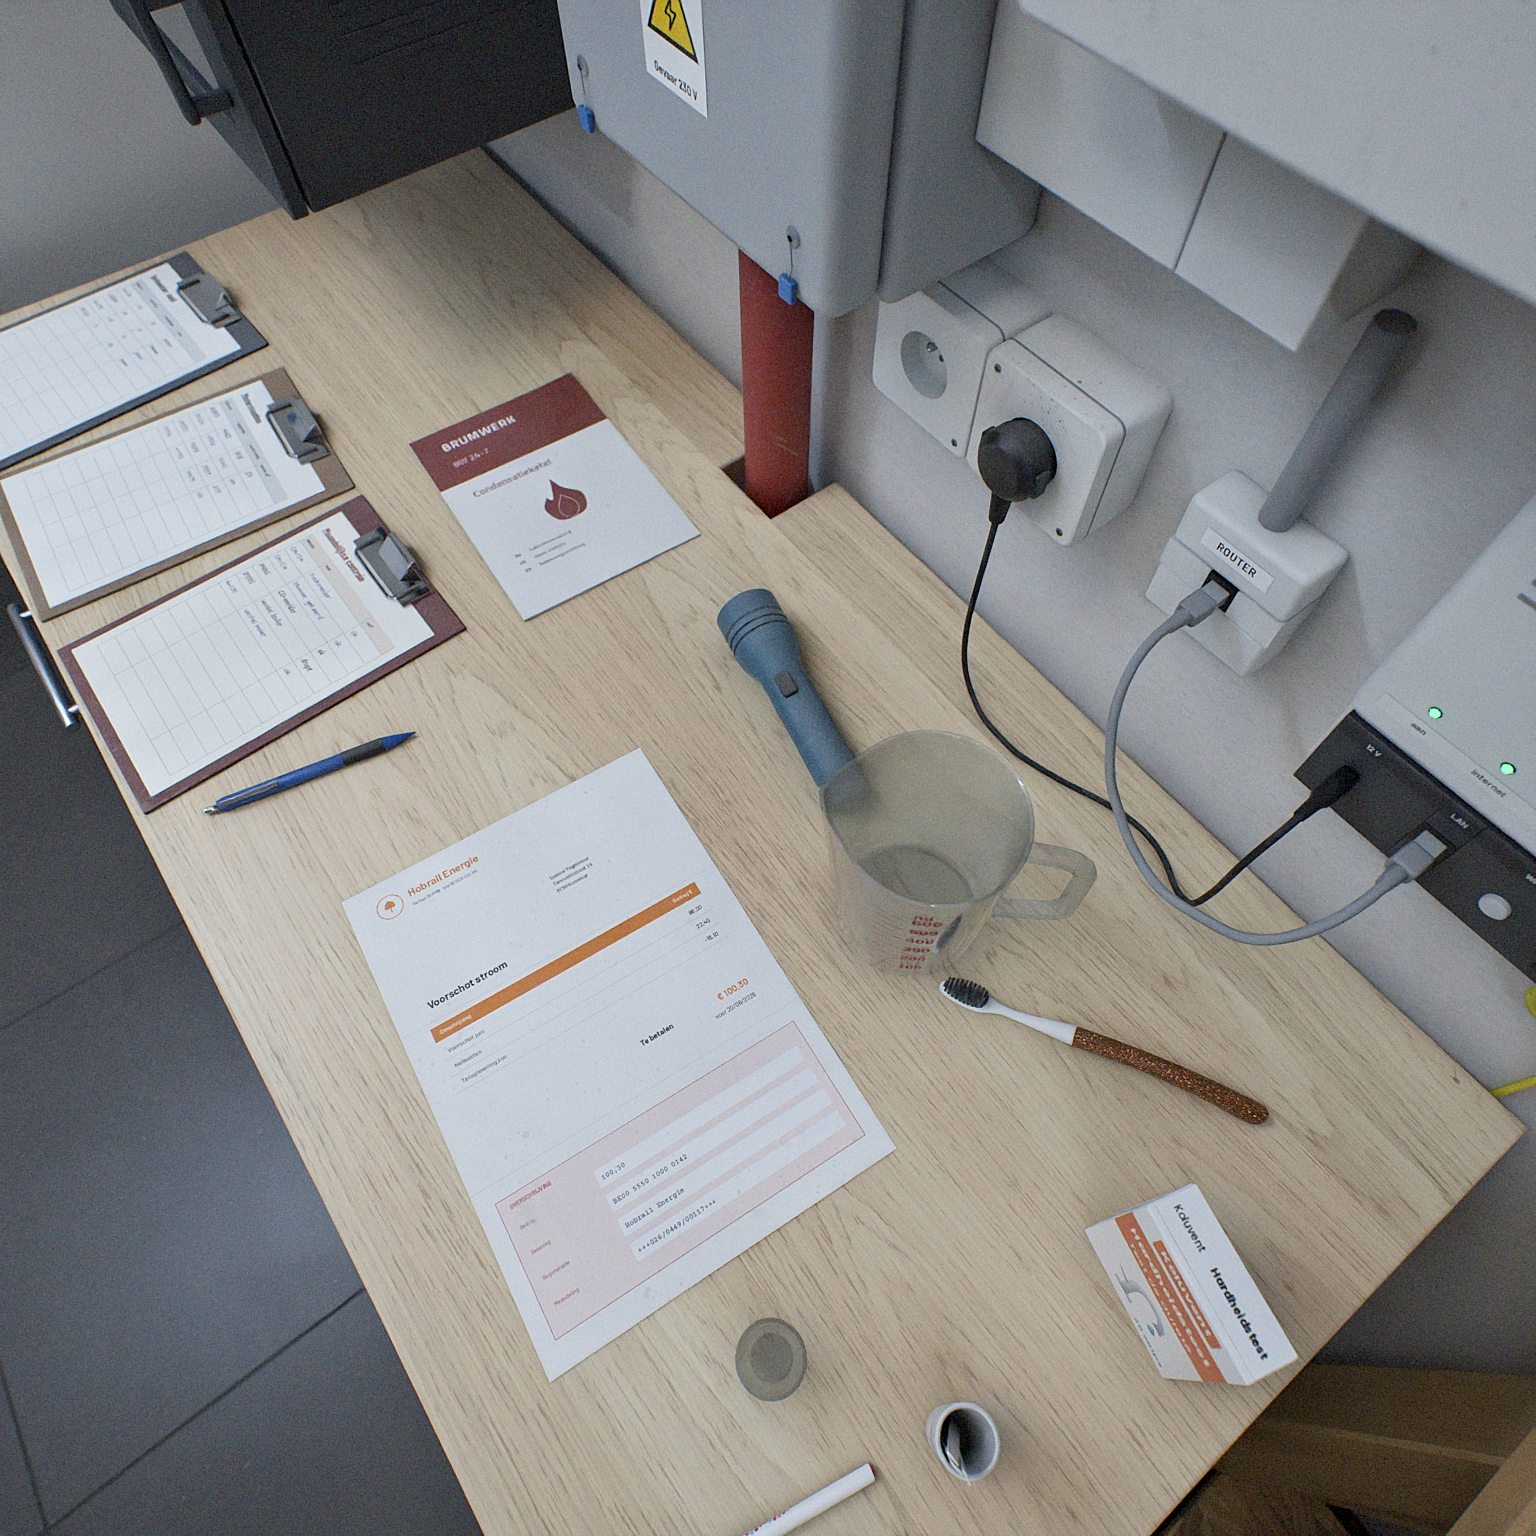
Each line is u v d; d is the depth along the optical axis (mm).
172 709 715
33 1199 1365
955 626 747
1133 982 617
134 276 947
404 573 763
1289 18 280
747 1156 570
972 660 732
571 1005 613
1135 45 318
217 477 823
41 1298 1309
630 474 821
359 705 719
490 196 1008
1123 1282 520
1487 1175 646
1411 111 269
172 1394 1256
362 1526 1190
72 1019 1481
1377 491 457
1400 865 473
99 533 795
